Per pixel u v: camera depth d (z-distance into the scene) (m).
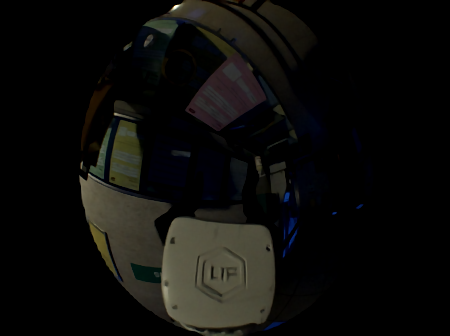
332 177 3.637
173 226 0.064
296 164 3.464
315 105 0.996
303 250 1.561
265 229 0.074
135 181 0.325
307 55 0.392
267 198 0.866
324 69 0.392
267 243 0.065
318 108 1.021
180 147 0.480
